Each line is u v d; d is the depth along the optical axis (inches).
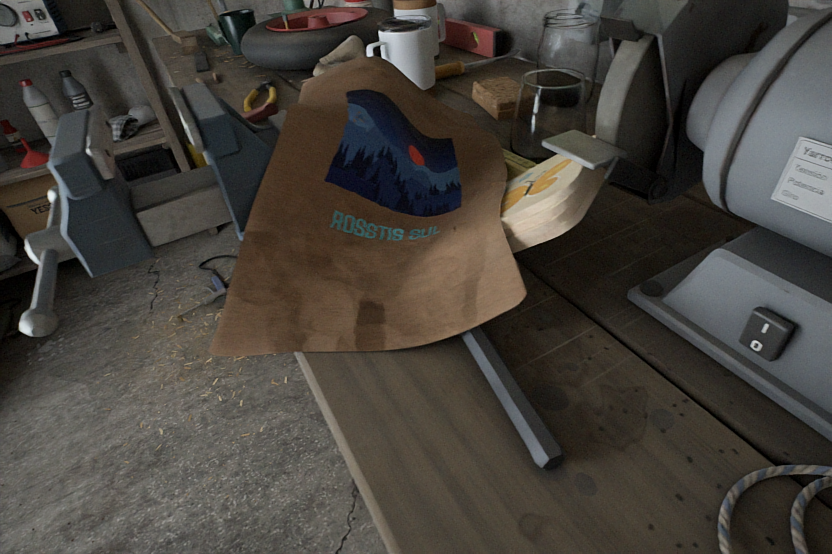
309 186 16.94
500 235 13.38
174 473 48.22
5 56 58.18
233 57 45.10
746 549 8.78
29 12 61.48
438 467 10.65
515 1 34.61
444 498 10.08
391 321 14.35
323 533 42.33
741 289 11.18
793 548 8.71
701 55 11.40
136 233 15.52
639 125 12.37
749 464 10.05
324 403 12.39
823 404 10.42
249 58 38.18
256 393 55.60
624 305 14.21
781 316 10.54
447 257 14.86
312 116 16.54
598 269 15.63
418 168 19.80
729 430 10.71
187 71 42.36
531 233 12.95
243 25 43.76
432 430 11.42
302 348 13.87
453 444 11.07
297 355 14.13
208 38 54.20
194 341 63.44
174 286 73.59
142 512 45.19
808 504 9.29
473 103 29.09
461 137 21.68
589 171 13.43
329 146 16.82
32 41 62.44
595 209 18.51
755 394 11.40
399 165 18.75
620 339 13.35
